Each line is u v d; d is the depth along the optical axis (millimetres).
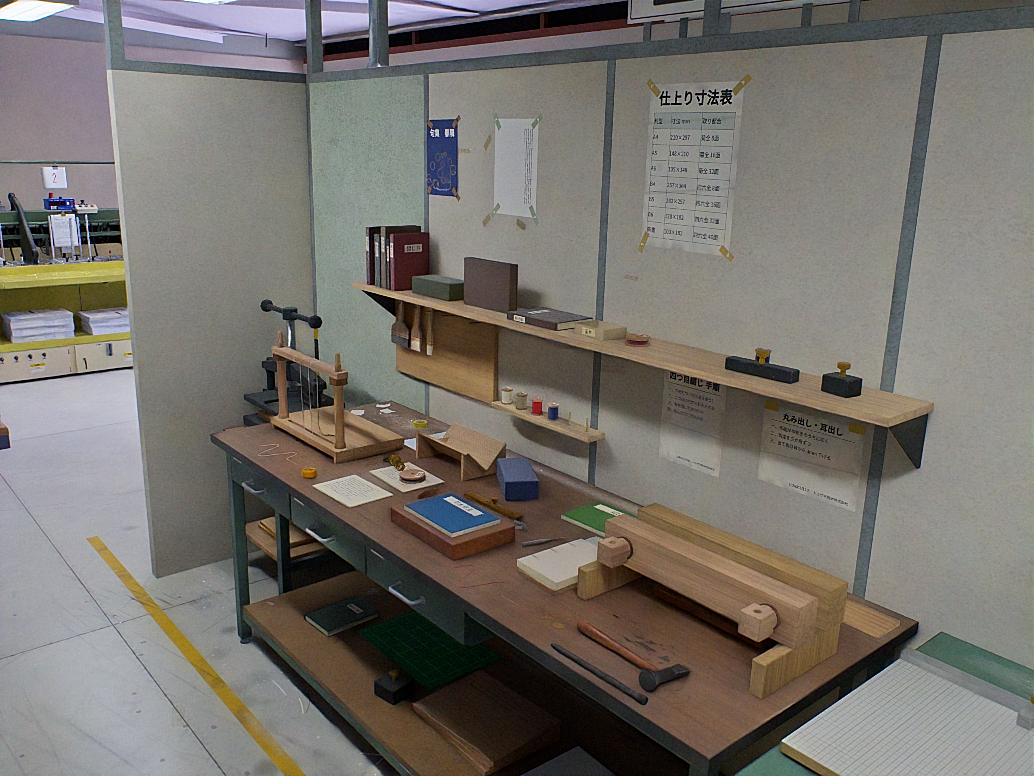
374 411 3436
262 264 3800
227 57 8990
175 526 3799
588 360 2683
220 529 3938
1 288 6469
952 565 1911
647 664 1750
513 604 2012
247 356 3845
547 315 2624
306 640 3061
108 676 3099
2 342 6659
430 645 3045
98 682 3064
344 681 2834
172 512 3777
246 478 3035
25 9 6358
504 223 2890
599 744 2566
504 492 2603
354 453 2892
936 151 1807
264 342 3883
